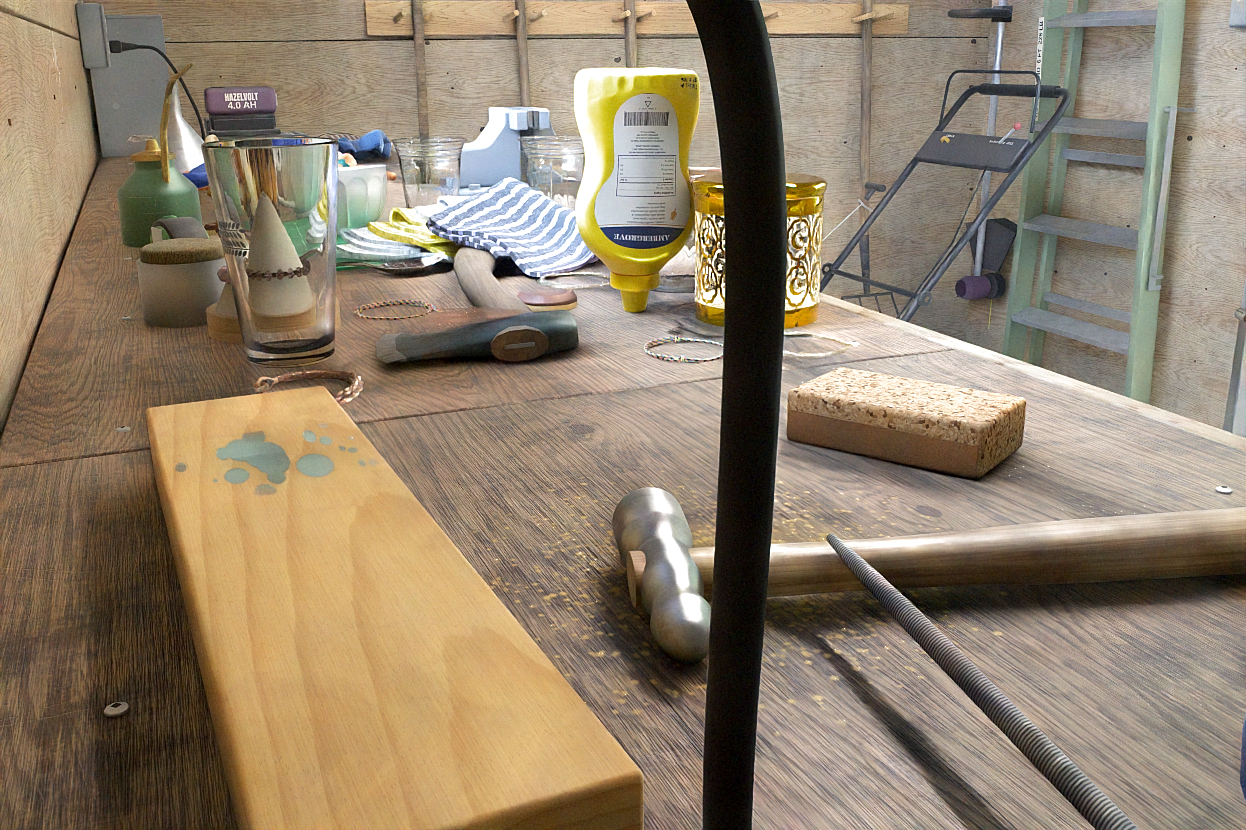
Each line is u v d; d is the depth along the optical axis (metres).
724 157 0.116
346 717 0.298
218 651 0.332
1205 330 3.208
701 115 3.553
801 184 0.847
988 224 3.847
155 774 0.339
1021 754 0.344
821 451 0.608
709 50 0.111
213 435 0.523
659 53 3.446
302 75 3.084
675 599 0.396
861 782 0.332
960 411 0.576
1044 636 0.413
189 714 0.370
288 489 0.457
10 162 0.915
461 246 1.167
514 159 1.717
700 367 0.773
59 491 0.563
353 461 0.488
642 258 0.905
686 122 0.887
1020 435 0.600
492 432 0.645
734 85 0.111
